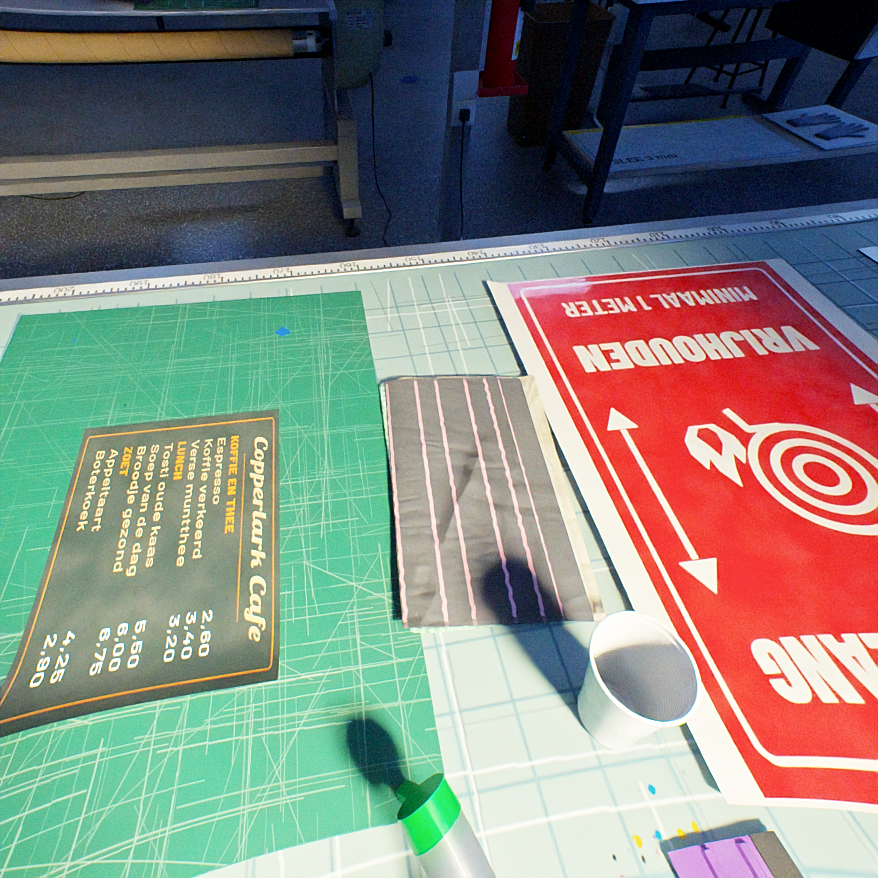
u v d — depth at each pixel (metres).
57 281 0.879
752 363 0.778
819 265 0.936
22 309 0.833
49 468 0.644
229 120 3.436
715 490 0.640
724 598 0.557
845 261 0.944
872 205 1.061
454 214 2.492
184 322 0.815
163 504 0.613
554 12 3.084
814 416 0.716
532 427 0.688
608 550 0.580
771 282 0.903
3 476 0.636
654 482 0.645
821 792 0.468
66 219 2.662
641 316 0.842
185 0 1.902
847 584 0.573
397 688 0.495
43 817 0.445
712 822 0.450
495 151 3.215
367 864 0.425
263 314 0.830
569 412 0.713
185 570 0.564
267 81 3.867
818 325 0.834
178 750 0.465
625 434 0.691
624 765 0.466
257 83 3.840
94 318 0.818
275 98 3.675
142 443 0.668
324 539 0.588
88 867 0.428
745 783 0.464
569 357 0.781
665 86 3.583
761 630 0.539
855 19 2.437
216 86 3.790
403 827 0.392
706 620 0.543
